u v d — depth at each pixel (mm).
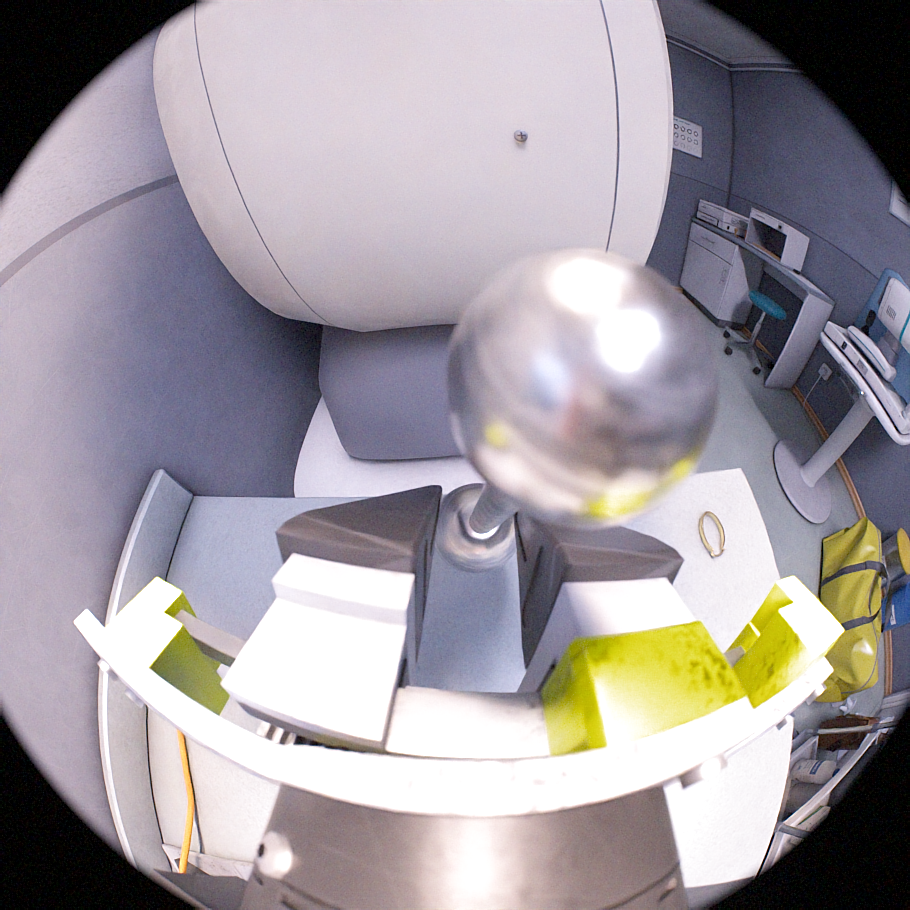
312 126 72
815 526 706
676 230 1605
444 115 74
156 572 167
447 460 365
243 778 82
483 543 103
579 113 66
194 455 254
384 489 352
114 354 141
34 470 62
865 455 548
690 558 143
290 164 88
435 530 88
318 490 365
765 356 1335
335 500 208
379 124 77
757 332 1282
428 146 88
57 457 87
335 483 368
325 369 302
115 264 113
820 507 716
